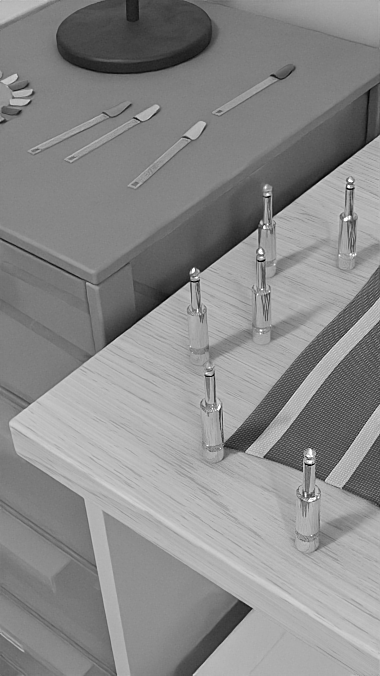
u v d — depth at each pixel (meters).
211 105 0.819
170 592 0.839
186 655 0.915
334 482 0.575
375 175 0.819
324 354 0.658
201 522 0.561
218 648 0.876
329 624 0.509
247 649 0.873
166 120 0.804
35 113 0.825
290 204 0.795
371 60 0.864
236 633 0.885
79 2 0.994
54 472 0.624
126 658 0.827
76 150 0.777
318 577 0.529
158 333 0.685
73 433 0.619
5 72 0.886
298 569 0.534
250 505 0.569
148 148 0.773
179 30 0.893
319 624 0.513
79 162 0.763
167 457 0.600
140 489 0.582
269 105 0.813
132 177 0.742
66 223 0.702
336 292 0.708
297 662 0.861
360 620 0.508
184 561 0.573
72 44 0.888
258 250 0.627
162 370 0.657
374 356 0.655
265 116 0.800
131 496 0.579
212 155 0.760
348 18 0.904
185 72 0.866
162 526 0.568
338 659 0.519
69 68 0.884
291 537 0.550
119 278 0.680
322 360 0.654
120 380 0.652
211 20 0.944
